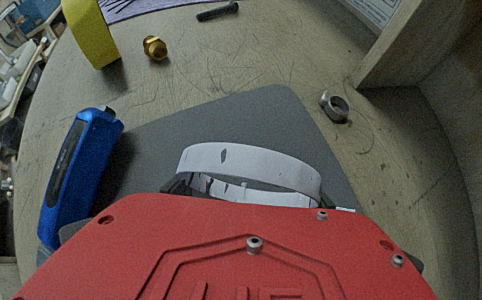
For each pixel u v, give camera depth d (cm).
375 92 21.5
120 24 23.7
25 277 9.2
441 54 15.4
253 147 7.1
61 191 9.3
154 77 19.0
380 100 21.0
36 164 14.0
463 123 16.7
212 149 7.5
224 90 18.8
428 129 20.5
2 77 74.4
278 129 17.1
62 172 9.6
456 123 18.2
